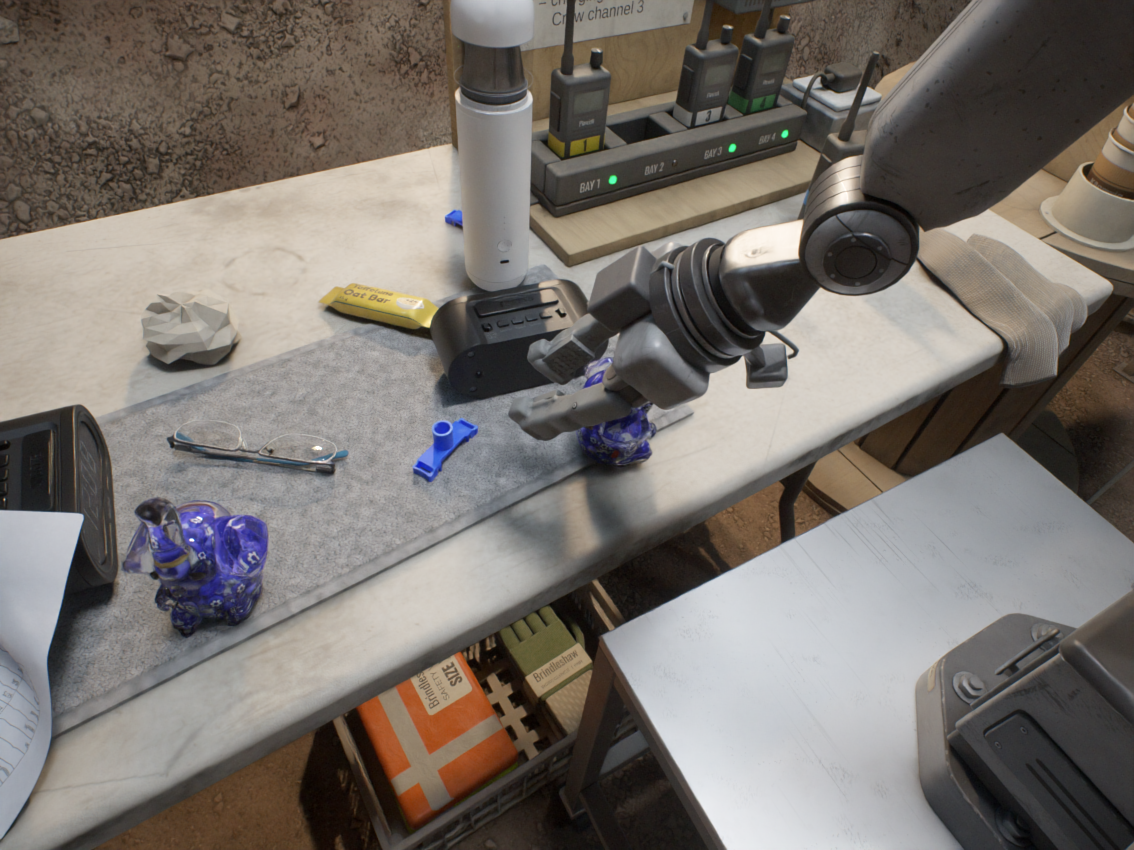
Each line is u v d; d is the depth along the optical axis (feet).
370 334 2.109
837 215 0.947
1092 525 2.342
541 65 2.826
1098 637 1.281
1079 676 1.289
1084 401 5.780
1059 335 2.475
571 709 3.601
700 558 4.510
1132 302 3.820
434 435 1.760
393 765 3.343
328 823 3.381
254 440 1.814
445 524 1.692
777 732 1.816
